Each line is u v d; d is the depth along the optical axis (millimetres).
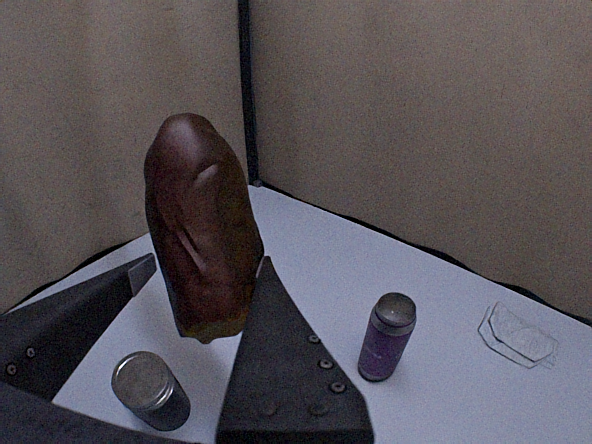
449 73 408
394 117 517
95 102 446
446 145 477
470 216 498
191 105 647
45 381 66
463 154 466
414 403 311
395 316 285
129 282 139
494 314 398
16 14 260
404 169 552
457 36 367
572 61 253
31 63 321
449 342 388
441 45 388
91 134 470
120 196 569
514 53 310
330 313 455
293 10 530
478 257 505
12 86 309
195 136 153
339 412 53
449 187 512
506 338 361
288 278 527
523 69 310
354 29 480
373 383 344
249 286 163
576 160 313
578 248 348
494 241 465
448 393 315
